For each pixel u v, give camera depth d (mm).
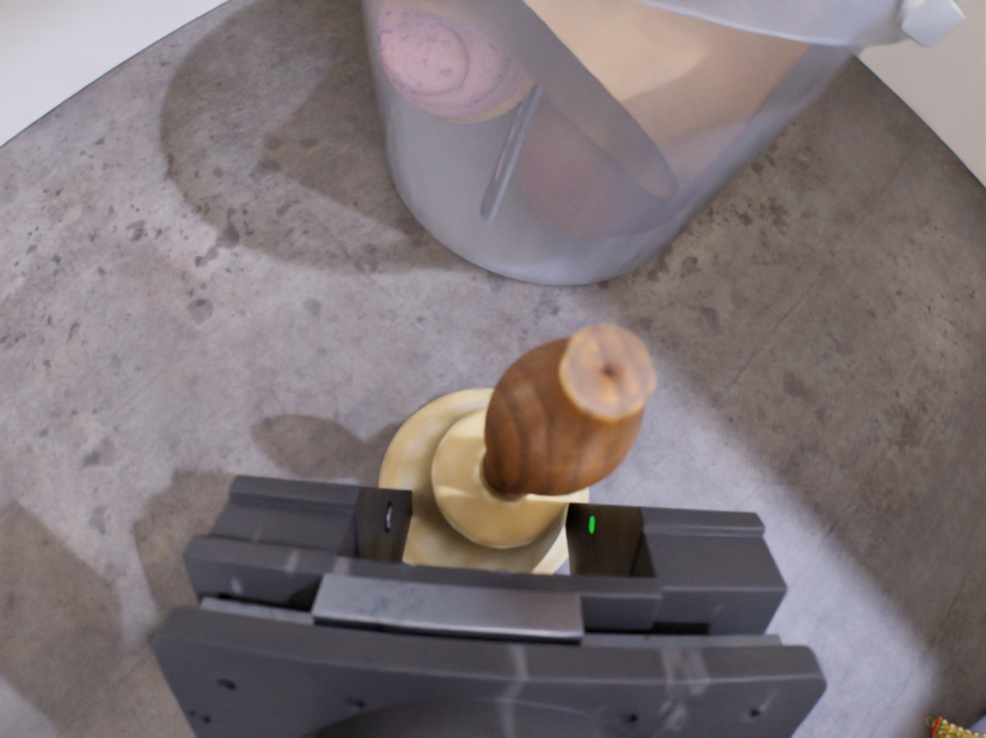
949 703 224
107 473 204
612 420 72
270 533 98
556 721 74
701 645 86
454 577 89
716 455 242
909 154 321
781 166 297
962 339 284
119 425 210
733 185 287
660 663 76
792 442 250
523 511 167
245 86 263
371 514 122
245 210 244
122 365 217
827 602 230
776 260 277
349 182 255
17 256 222
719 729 80
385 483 213
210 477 211
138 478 206
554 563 213
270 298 234
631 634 92
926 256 297
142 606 193
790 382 258
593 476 89
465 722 72
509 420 88
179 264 233
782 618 226
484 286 249
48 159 238
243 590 89
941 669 228
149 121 251
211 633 74
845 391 262
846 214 295
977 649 233
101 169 240
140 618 191
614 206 206
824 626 227
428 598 84
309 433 221
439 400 226
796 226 286
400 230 251
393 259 247
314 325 234
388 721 75
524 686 74
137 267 229
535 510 168
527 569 206
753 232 280
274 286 236
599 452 81
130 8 237
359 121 265
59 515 196
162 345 222
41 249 225
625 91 152
